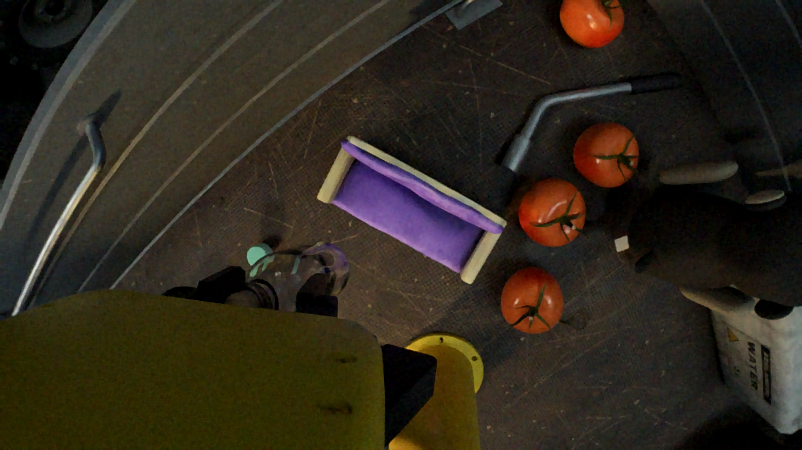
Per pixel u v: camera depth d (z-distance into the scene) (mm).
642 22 384
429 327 482
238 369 53
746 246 204
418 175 366
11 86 976
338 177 407
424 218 412
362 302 490
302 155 476
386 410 75
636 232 370
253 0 227
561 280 449
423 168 456
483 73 430
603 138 351
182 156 373
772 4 186
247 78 325
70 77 163
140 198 381
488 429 491
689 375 435
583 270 443
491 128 438
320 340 75
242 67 302
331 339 77
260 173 488
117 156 281
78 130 204
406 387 86
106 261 454
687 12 319
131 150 287
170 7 179
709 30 302
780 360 252
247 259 507
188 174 425
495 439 492
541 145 432
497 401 483
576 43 406
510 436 488
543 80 420
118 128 245
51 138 187
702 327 424
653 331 438
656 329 437
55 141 193
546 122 427
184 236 520
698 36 328
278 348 66
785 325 243
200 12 202
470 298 469
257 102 384
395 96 449
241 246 506
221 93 318
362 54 434
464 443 279
